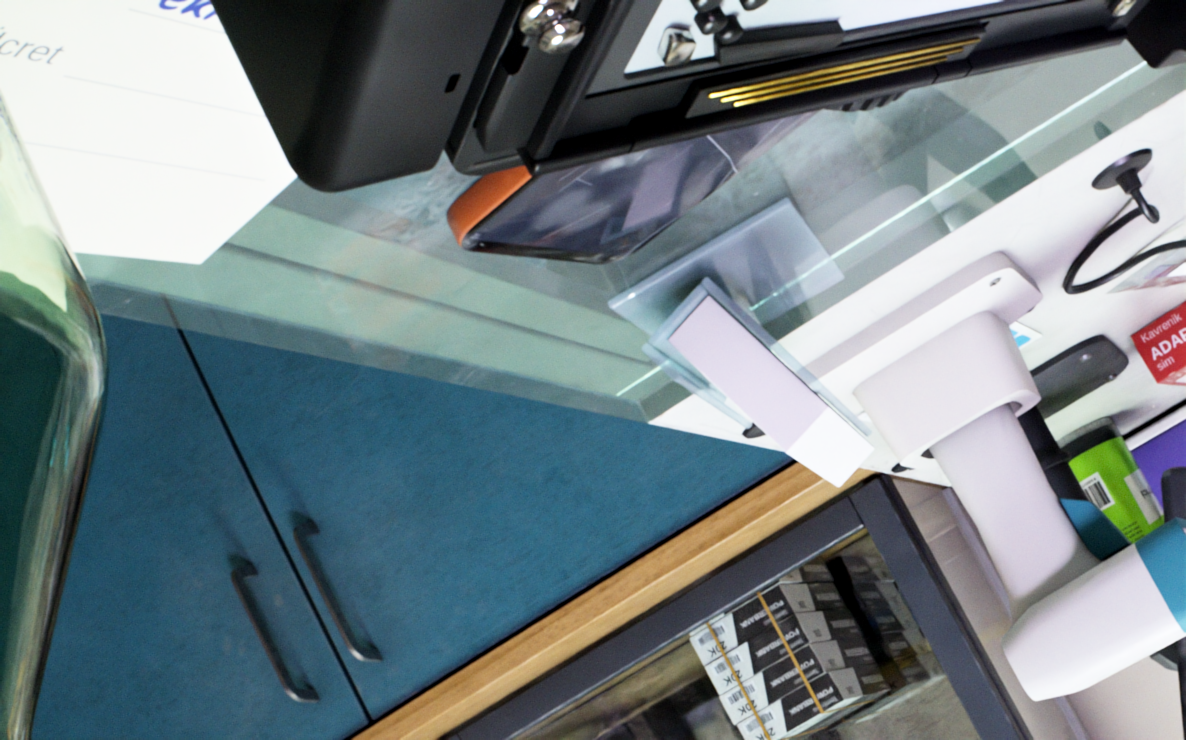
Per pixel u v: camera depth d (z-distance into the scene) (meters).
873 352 0.702
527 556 1.450
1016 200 0.641
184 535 1.521
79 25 0.260
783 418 0.522
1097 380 1.032
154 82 0.286
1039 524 0.719
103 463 1.536
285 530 1.498
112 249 0.328
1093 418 1.193
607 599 1.432
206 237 0.344
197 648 1.523
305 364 1.487
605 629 1.494
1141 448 1.328
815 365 0.703
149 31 0.272
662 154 0.423
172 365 1.516
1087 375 1.002
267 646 1.466
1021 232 0.683
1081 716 1.713
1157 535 0.691
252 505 1.504
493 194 0.403
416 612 1.475
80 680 1.553
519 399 1.445
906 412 0.714
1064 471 0.994
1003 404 0.726
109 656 1.544
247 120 0.313
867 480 1.478
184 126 0.303
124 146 0.298
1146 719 1.700
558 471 1.441
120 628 1.540
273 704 1.509
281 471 1.496
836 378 0.707
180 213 0.330
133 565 1.534
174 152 0.309
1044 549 0.718
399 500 1.473
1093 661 0.702
